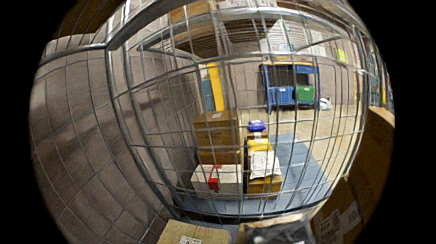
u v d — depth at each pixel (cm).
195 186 49.3
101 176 21.8
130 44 32.4
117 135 30.7
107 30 14.5
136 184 35.1
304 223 9.2
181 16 31.1
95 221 12.5
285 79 205.0
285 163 61.5
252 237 10.8
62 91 9.5
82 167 15.9
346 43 84.0
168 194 52.2
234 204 46.4
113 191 24.5
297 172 51.8
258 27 27.8
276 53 11.9
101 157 23.4
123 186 29.1
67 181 9.0
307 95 169.3
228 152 55.0
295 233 8.1
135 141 38.5
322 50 139.6
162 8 10.7
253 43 48.2
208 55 66.2
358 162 5.8
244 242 10.7
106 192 21.7
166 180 40.1
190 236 22.9
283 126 146.1
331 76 158.1
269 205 40.5
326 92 179.7
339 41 98.3
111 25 14.7
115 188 25.7
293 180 48.1
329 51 132.5
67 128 12.4
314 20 10.9
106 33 14.8
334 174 49.8
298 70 149.3
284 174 54.3
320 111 163.0
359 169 5.1
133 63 36.3
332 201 9.4
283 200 40.0
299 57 174.2
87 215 10.8
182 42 35.2
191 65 15.5
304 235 7.0
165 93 58.9
